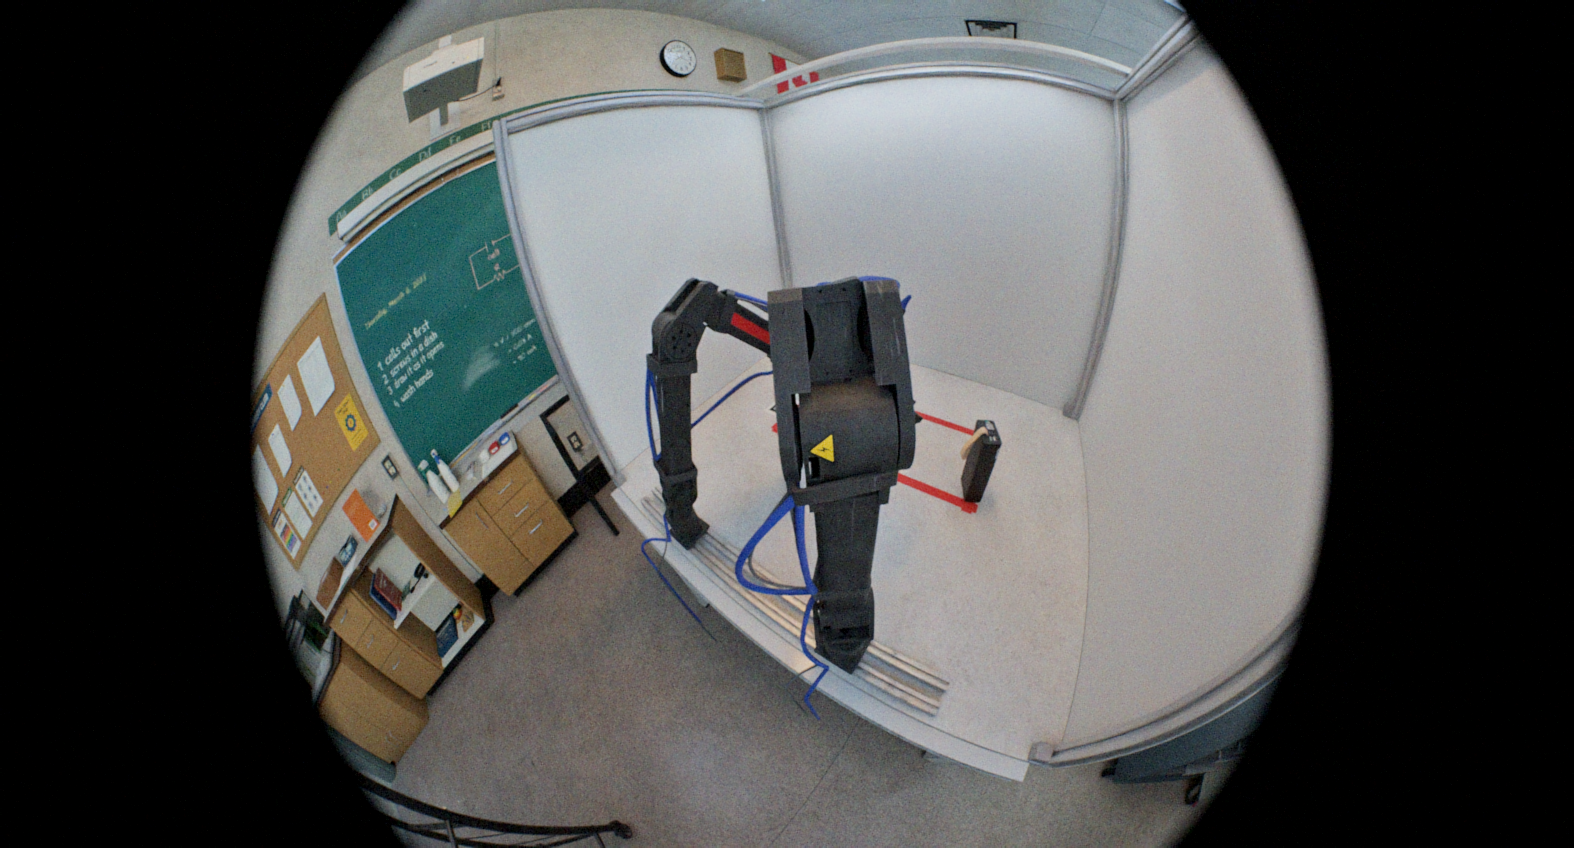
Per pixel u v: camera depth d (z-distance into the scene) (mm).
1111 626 246
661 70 1235
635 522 679
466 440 1043
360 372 407
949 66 434
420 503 800
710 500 706
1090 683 227
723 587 538
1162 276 240
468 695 682
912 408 178
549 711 789
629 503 727
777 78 602
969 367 916
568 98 897
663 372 434
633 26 892
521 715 727
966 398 864
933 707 318
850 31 1572
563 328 590
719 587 543
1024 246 618
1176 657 87
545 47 586
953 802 505
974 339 859
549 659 989
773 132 856
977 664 358
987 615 413
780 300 185
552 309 553
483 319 1010
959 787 542
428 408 817
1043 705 265
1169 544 176
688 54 1275
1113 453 425
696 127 668
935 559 519
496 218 893
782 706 901
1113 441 435
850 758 722
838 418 181
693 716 875
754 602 491
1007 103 422
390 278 466
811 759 737
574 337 620
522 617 1140
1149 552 218
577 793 531
